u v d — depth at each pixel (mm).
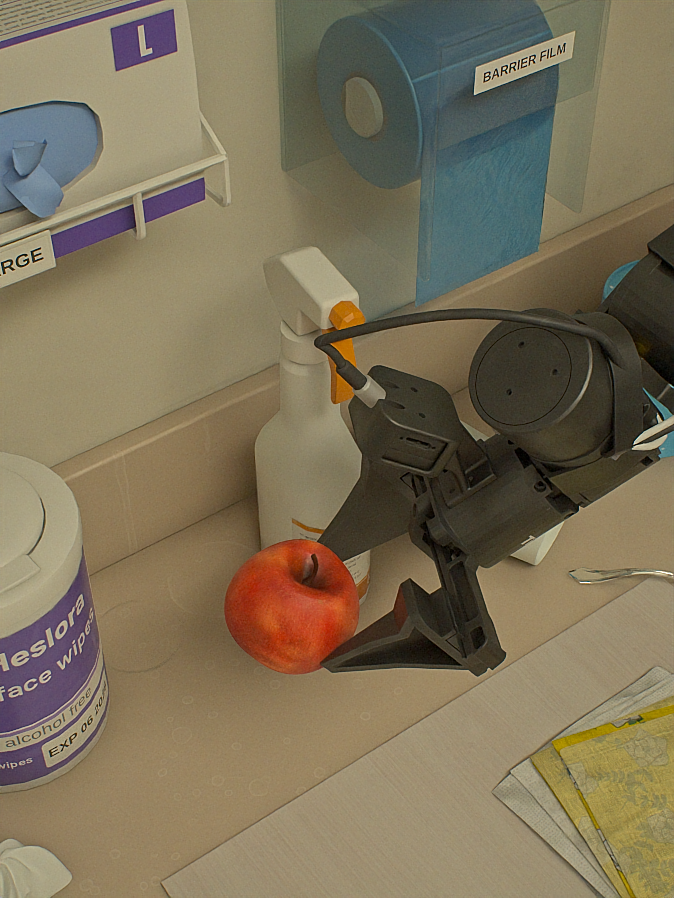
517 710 857
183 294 870
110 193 674
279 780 825
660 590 929
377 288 982
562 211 1062
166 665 888
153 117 663
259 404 946
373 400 634
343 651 697
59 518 744
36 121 629
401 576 944
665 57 1028
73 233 675
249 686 876
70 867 782
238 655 894
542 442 613
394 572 947
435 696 870
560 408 597
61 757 812
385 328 601
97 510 909
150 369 891
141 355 879
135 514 934
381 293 988
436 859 782
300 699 868
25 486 752
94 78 630
